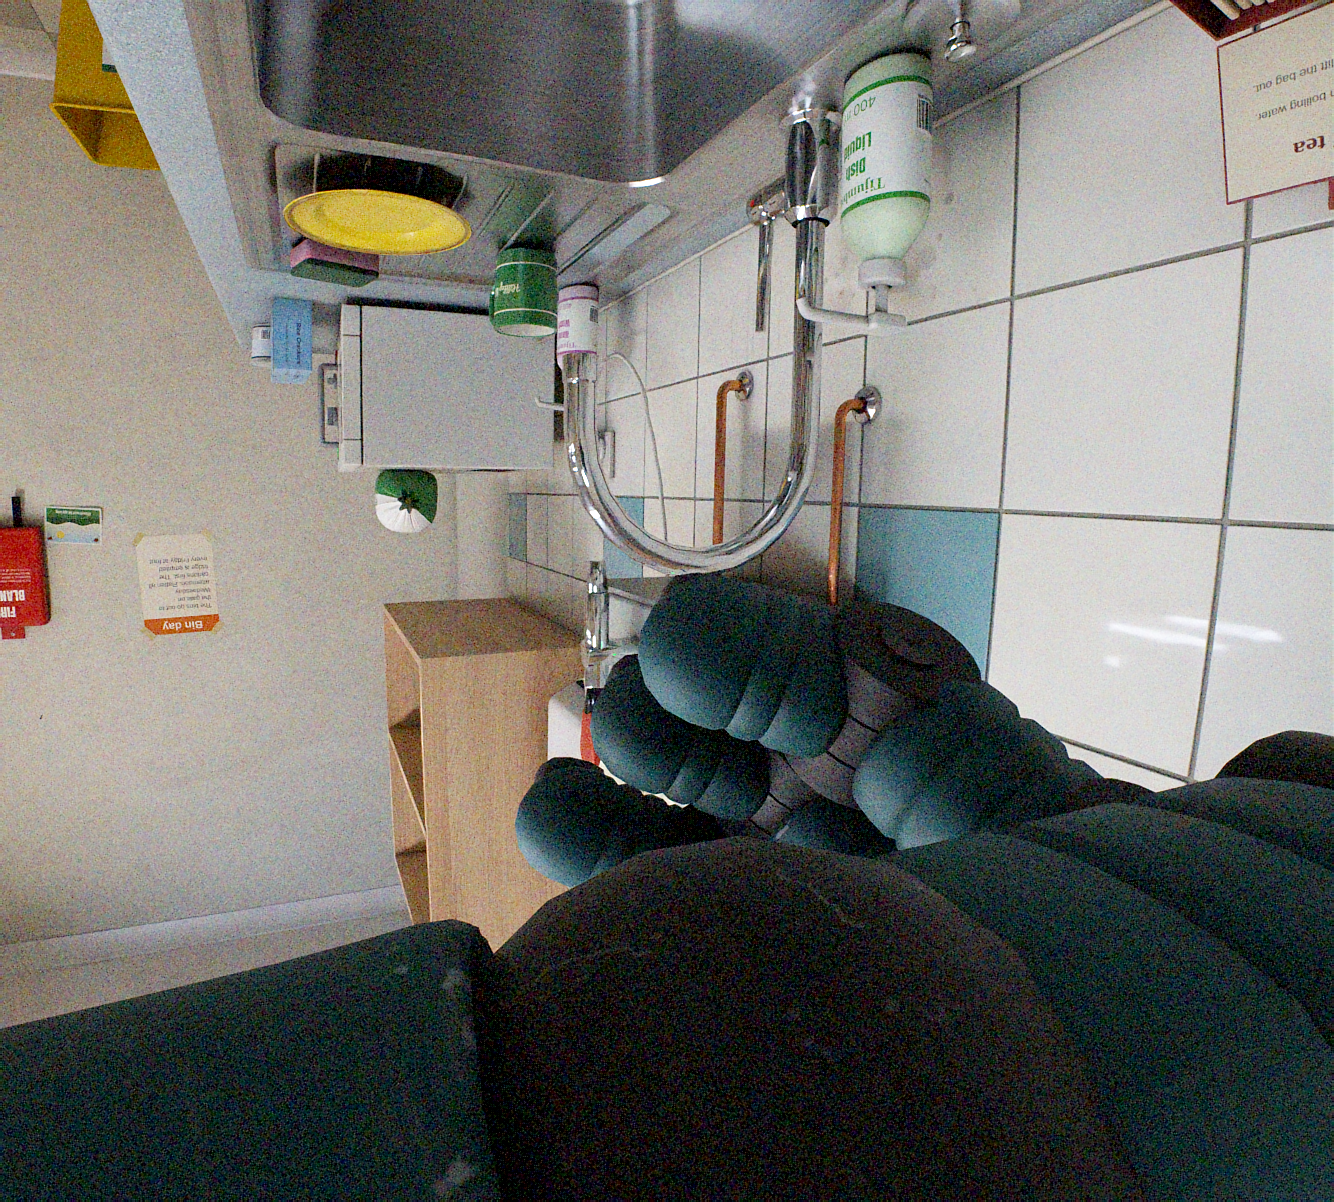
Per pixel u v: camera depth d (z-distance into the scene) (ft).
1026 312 1.587
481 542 6.813
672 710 0.220
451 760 3.839
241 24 1.370
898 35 1.404
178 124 1.780
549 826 0.266
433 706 3.761
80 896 6.791
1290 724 1.150
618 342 3.681
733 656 0.205
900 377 1.957
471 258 3.027
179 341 6.557
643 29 2.105
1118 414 1.410
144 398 6.502
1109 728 1.457
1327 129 0.961
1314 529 1.115
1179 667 1.322
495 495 6.252
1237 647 1.226
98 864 6.829
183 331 6.559
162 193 6.311
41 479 6.236
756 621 0.209
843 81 1.589
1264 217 1.140
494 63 2.006
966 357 1.750
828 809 0.238
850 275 2.112
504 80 2.028
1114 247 1.387
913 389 1.917
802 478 1.861
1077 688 1.523
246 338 4.515
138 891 7.015
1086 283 1.451
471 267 3.154
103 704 6.689
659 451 3.313
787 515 1.855
